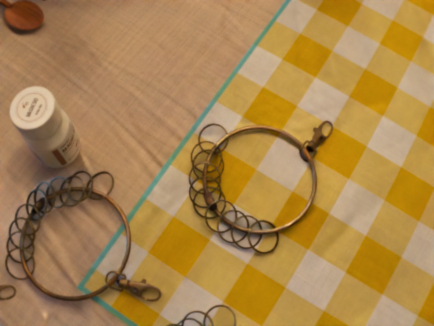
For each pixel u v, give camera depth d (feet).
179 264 1.371
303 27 1.663
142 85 1.586
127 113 1.550
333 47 1.632
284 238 1.396
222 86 1.578
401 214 1.416
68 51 1.640
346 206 1.428
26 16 1.699
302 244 1.389
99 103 1.564
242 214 1.396
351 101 1.556
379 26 1.667
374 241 1.388
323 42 1.640
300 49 1.629
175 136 1.519
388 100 1.557
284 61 1.611
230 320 1.312
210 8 1.699
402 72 1.597
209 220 1.417
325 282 1.347
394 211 1.420
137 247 1.389
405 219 1.411
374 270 1.357
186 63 1.615
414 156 1.484
